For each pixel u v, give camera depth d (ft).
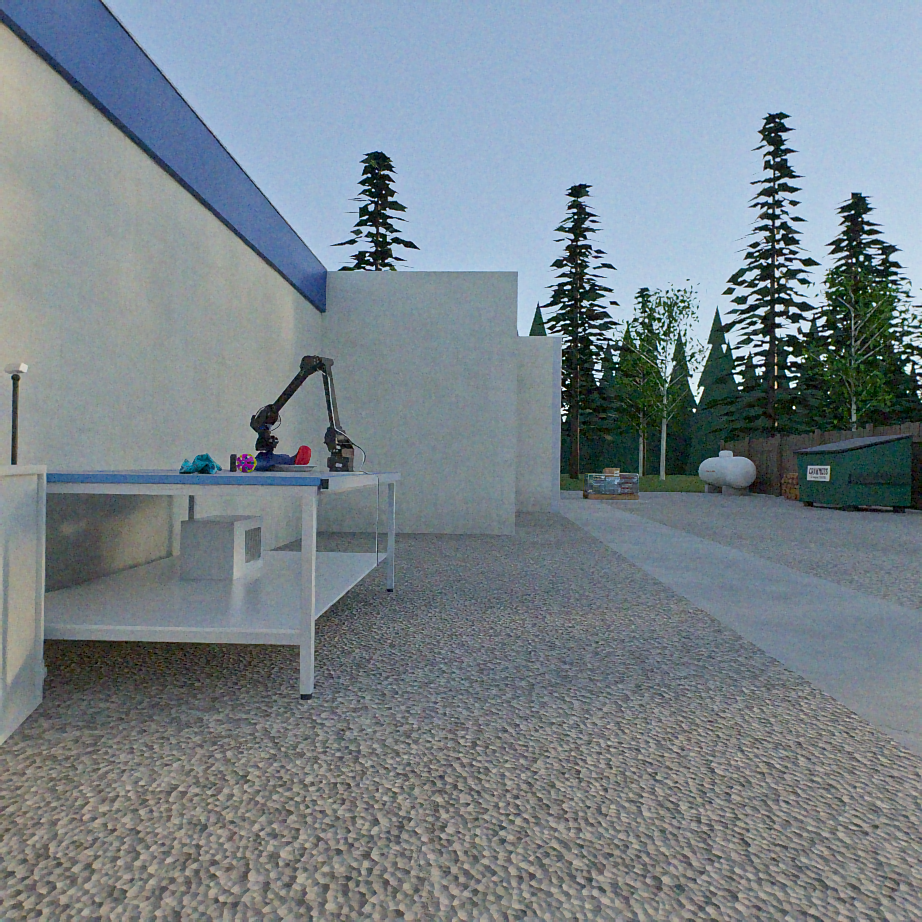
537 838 4.480
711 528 27.903
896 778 5.425
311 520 7.041
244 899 3.814
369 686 7.497
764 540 23.470
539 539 22.816
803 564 17.640
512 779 5.318
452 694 7.272
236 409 16.481
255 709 6.752
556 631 10.113
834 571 16.491
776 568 16.861
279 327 19.728
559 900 3.843
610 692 7.405
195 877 4.010
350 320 24.554
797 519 33.621
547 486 36.327
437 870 4.111
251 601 8.448
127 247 11.473
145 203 12.047
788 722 6.596
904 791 5.207
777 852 4.354
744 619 11.091
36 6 8.892
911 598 13.121
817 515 36.790
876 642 9.719
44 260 9.355
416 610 11.439
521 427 36.403
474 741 6.041
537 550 19.824
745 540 23.385
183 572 10.020
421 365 24.443
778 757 5.791
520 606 11.880
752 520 32.566
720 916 3.724
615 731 6.313
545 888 3.950
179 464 13.498
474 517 24.331
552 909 3.764
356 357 24.536
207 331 14.742
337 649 8.972
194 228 14.034
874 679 7.993
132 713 6.600
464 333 24.392
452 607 11.719
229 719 6.480
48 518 9.512
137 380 11.854
